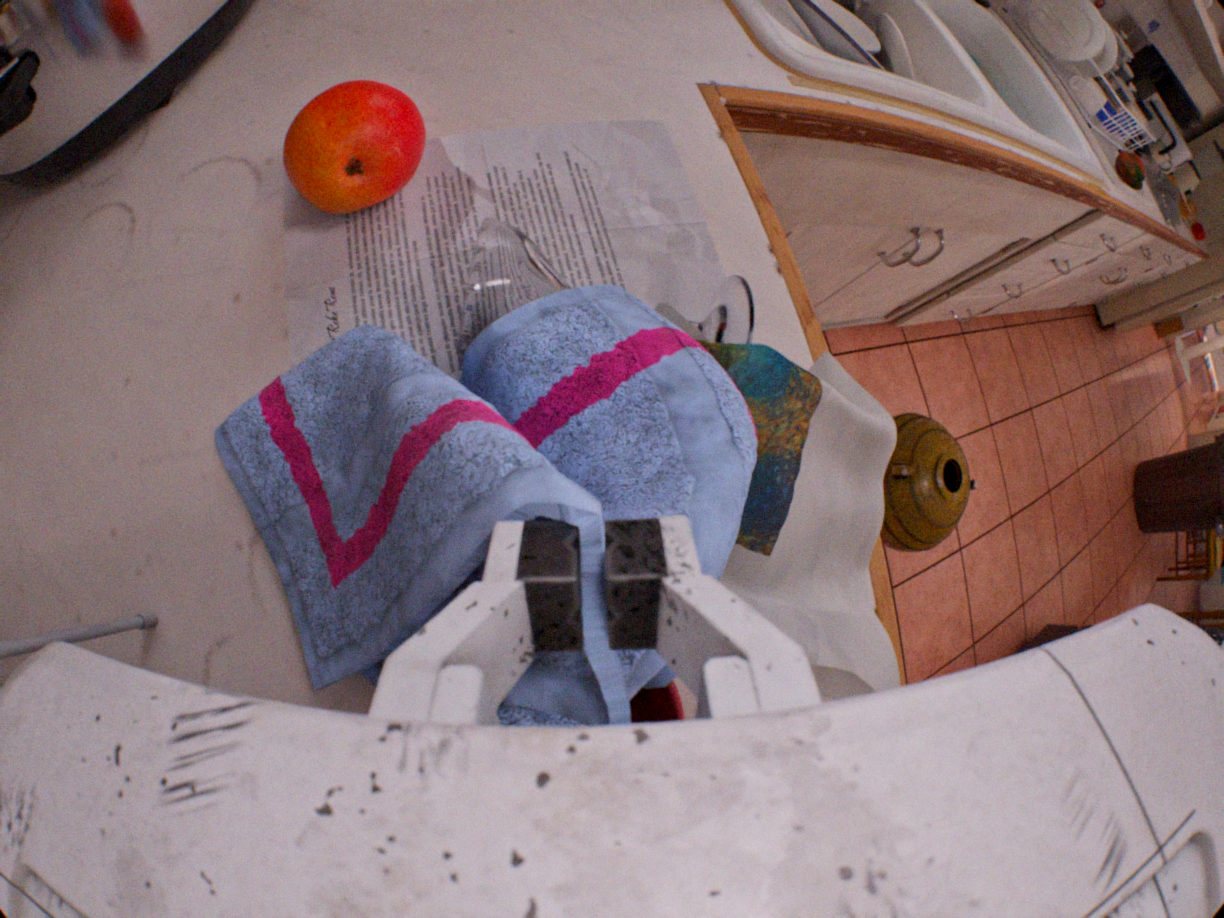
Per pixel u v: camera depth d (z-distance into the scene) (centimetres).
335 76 25.4
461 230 25.9
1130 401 201.5
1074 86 57.3
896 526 110.5
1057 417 170.9
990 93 44.9
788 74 34.5
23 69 7.7
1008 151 43.5
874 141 39.8
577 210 27.6
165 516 20.0
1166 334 230.9
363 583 18.2
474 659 7.1
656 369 18.6
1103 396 189.1
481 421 12.6
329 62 25.5
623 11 31.7
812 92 34.8
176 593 19.6
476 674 6.2
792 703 5.7
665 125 30.2
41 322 18.4
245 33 24.2
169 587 19.5
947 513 107.1
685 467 15.6
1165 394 228.7
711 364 18.6
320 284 23.7
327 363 20.2
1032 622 150.8
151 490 19.9
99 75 13.7
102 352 19.8
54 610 16.8
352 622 18.5
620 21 31.4
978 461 151.6
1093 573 167.4
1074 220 72.0
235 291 22.5
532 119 28.0
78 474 18.6
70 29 9.1
